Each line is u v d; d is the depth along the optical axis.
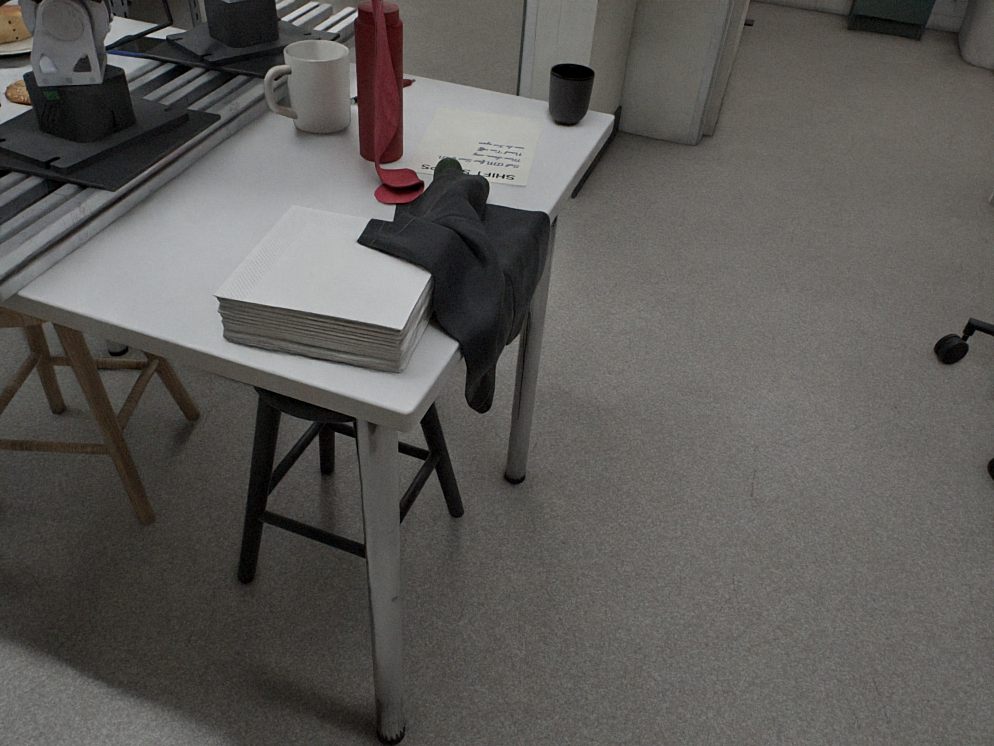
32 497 1.470
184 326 0.708
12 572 1.344
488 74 3.323
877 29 4.137
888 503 1.588
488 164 0.995
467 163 0.994
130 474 1.379
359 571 1.388
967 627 1.376
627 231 2.372
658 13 2.661
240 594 1.339
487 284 0.745
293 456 1.330
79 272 0.762
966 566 1.478
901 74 3.650
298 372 0.669
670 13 2.648
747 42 3.883
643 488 1.579
